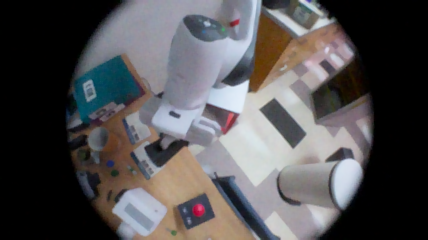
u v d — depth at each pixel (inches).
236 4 11.86
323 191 30.50
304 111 66.35
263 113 62.77
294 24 33.46
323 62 83.26
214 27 7.16
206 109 59.81
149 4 26.27
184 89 8.66
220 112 60.16
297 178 41.71
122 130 24.20
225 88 36.34
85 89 21.94
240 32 11.73
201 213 19.49
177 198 21.55
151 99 12.50
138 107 26.20
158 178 22.25
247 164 53.59
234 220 21.37
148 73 43.29
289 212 48.71
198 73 7.75
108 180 20.84
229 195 25.21
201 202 20.36
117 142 22.01
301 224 47.34
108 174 21.18
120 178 21.30
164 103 9.58
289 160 56.30
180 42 6.85
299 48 46.66
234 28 21.21
